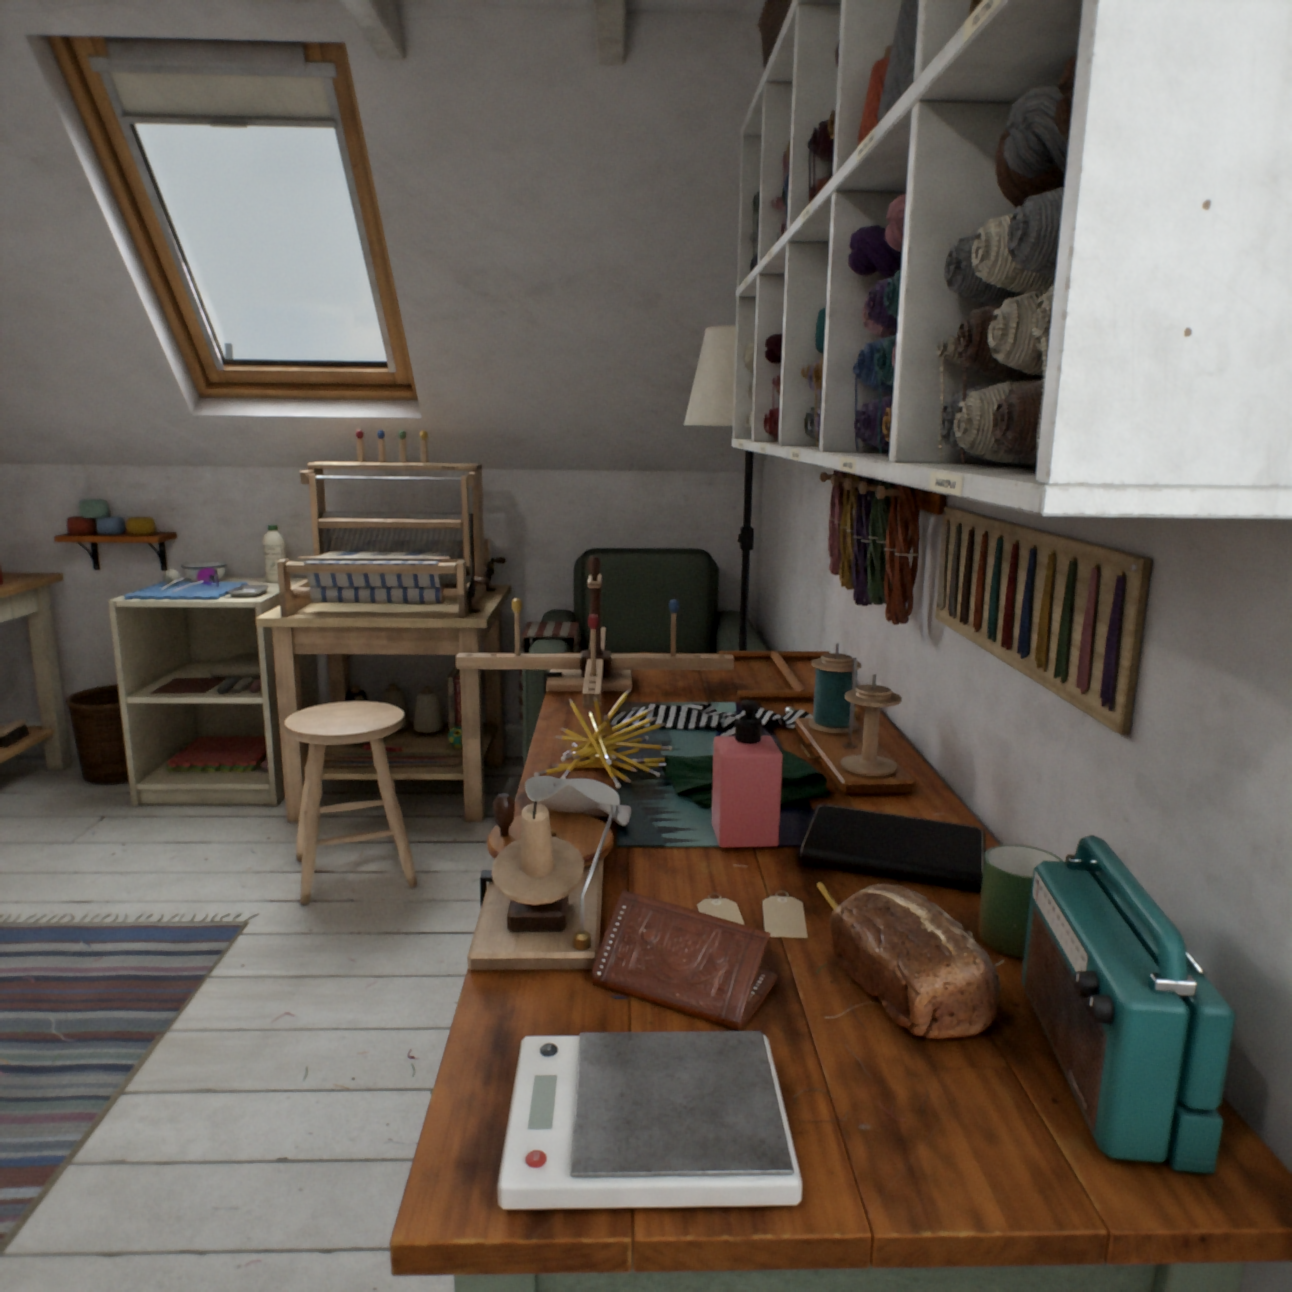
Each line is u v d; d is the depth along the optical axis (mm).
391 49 2381
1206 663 860
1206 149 527
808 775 1419
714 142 2625
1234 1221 672
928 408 876
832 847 1194
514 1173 674
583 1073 770
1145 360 552
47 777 3507
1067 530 1129
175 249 2973
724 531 3631
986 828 1375
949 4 802
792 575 2949
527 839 981
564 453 3498
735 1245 655
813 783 1437
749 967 895
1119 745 1009
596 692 1734
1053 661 1137
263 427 3381
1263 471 568
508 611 3674
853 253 1107
